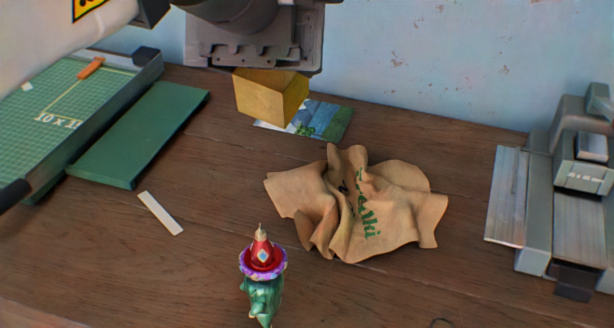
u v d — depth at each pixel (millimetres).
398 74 913
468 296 662
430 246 716
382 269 690
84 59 986
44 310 637
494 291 668
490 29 816
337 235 683
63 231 727
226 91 979
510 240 662
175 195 782
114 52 1073
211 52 416
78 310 638
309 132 891
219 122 911
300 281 674
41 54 207
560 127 751
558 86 840
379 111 942
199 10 317
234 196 782
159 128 859
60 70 963
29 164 778
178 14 976
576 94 839
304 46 417
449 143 880
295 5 408
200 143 869
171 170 821
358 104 956
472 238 731
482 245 722
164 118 878
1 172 765
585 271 647
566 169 705
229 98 963
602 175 694
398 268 692
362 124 913
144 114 885
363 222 738
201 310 641
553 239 664
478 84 880
